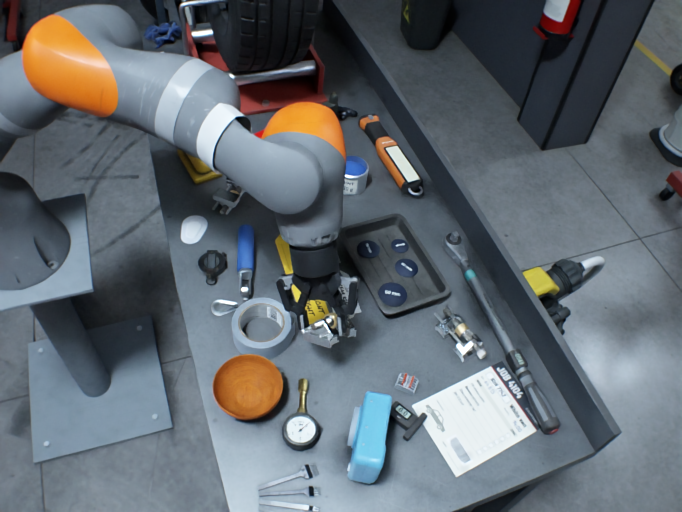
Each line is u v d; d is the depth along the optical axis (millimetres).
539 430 1011
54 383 1861
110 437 1769
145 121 813
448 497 919
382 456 829
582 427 1014
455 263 1243
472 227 1260
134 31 877
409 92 3155
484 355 1060
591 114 2858
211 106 781
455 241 1243
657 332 2269
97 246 2268
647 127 3209
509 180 2769
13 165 2514
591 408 979
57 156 2577
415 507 904
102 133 2706
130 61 780
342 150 819
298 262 884
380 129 1455
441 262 1241
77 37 770
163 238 2330
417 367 1072
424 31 3342
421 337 1115
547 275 1451
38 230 1240
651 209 2751
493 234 1199
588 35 2430
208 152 786
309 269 882
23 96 886
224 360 1041
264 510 874
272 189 770
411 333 1119
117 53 779
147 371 1933
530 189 2744
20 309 2043
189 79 790
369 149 1455
